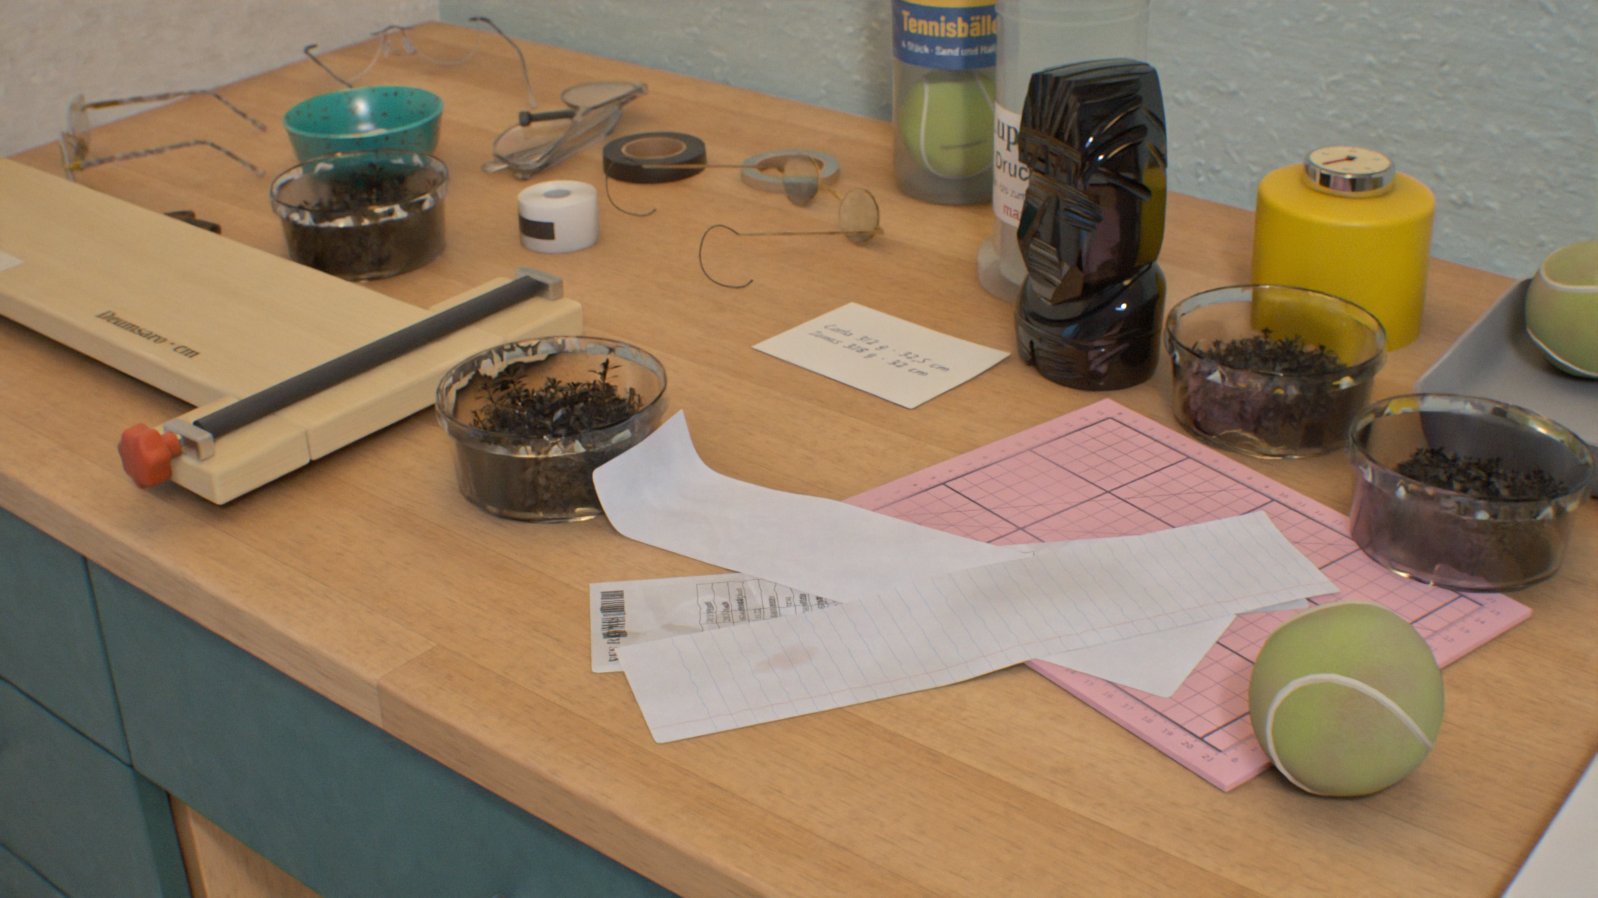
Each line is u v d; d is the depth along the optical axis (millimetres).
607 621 785
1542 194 1055
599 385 906
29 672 1015
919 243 1125
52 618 968
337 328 979
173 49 1413
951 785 687
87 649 953
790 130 1305
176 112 1389
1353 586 786
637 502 858
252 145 1316
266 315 996
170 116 1382
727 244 1131
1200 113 1179
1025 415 934
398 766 791
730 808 679
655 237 1144
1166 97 1190
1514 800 666
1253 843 653
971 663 749
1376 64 1092
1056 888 637
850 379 970
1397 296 973
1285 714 647
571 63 1455
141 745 952
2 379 1001
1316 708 640
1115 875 642
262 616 796
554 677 752
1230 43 1148
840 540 829
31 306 1024
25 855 1128
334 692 778
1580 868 606
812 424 931
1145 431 909
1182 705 718
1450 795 671
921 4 1123
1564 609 772
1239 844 653
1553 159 1044
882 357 992
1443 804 666
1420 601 774
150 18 1390
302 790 855
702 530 846
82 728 995
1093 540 823
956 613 775
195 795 932
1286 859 645
